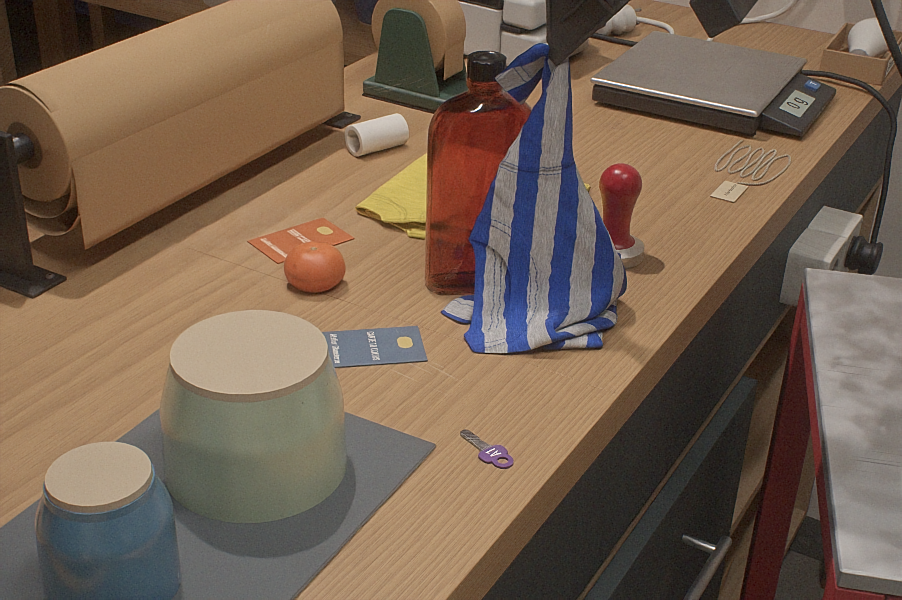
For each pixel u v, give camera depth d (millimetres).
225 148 1214
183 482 820
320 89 1327
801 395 1254
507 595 867
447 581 781
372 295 1087
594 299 1039
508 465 881
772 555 1360
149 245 1155
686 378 1135
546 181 1003
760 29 1770
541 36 1554
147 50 1129
